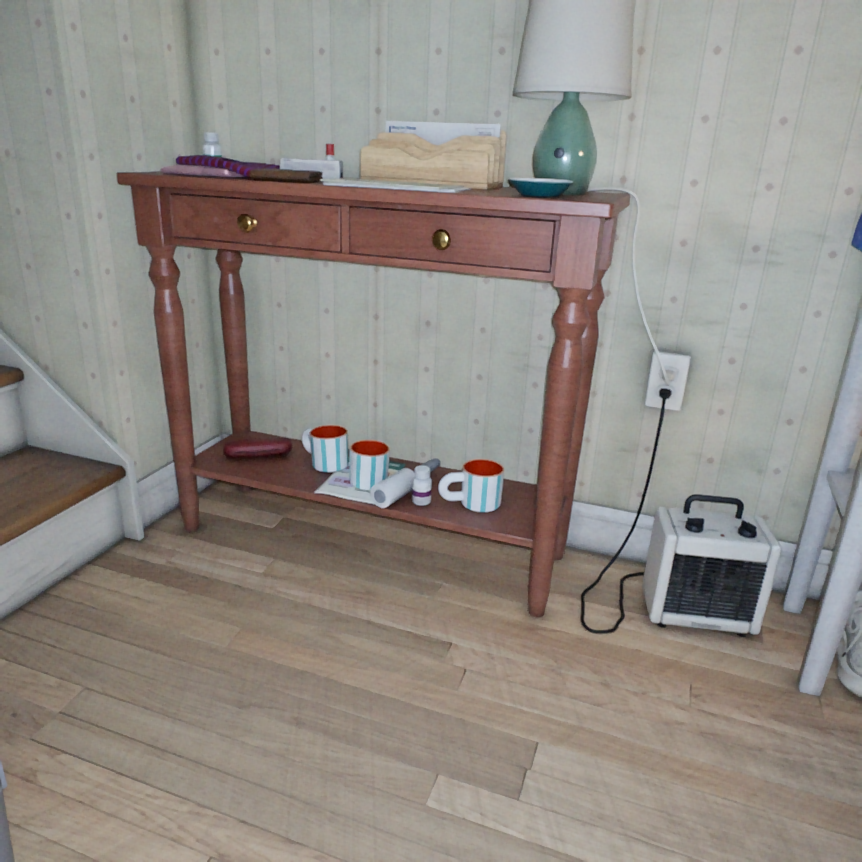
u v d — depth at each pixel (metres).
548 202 1.066
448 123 1.351
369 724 1.110
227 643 1.276
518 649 1.292
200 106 1.574
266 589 1.434
